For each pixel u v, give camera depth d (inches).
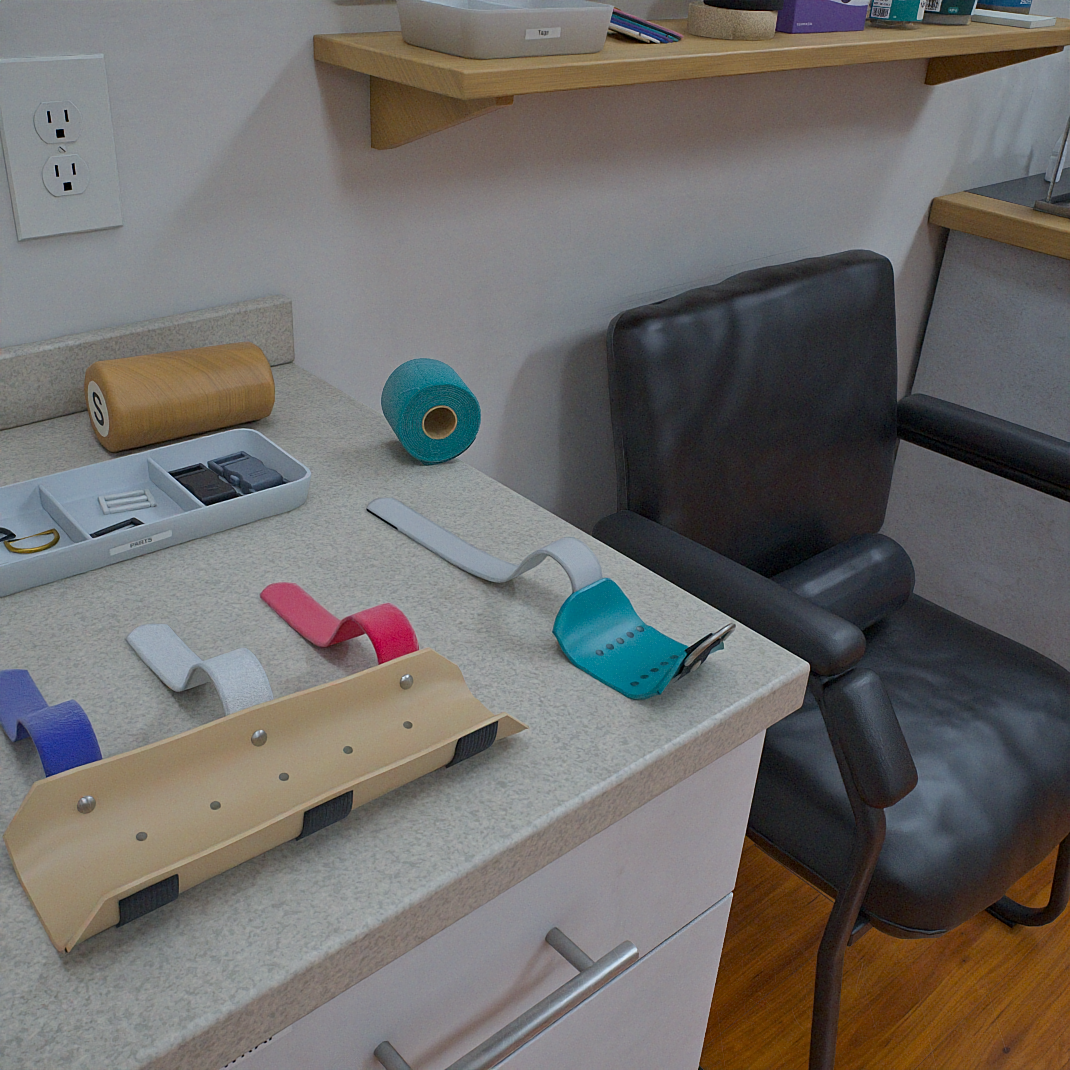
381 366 45.14
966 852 47.35
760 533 55.20
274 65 37.18
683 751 24.61
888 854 46.29
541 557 28.31
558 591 29.17
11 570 27.25
